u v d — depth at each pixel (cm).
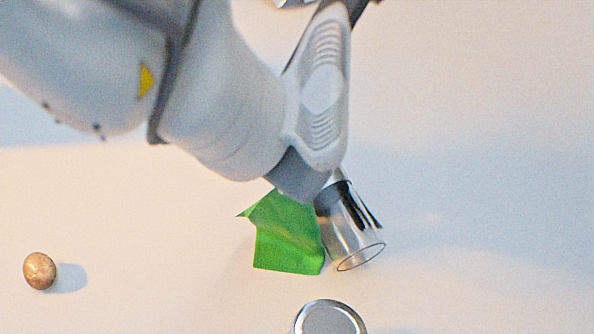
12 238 58.5
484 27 71.3
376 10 72.7
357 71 69.6
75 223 59.7
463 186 63.6
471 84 68.7
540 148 65.3
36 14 15.9
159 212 60.8
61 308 55.6
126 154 63.6
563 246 60.7
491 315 57.5
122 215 60.4
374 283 58.5
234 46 23.8
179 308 56.3
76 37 16.7
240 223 60.7
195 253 59.0
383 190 63.2
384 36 71.4
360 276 58.7
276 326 56.0
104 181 62.0
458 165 64.6
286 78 30.1
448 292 58.4
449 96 68.2
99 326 55.1
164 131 26.0
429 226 61.5
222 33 22.8
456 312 57.5
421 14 72.3
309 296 57.5
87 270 57.5
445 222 61.7
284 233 56.6
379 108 67.6
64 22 16.5
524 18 71.3
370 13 72.6
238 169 31.3
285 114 30.2
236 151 29.2
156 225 60.1
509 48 70.1
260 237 59.9
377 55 70.4
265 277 58.2
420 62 70.0
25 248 58.2
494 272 59.4
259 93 27.0
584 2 71.3
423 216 62.0
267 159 31.5
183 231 60.0
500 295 58.4
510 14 71.6
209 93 24.0
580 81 68.1
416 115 67.2
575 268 59.7
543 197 63.0
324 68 28.7
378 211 62.0
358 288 58.1
